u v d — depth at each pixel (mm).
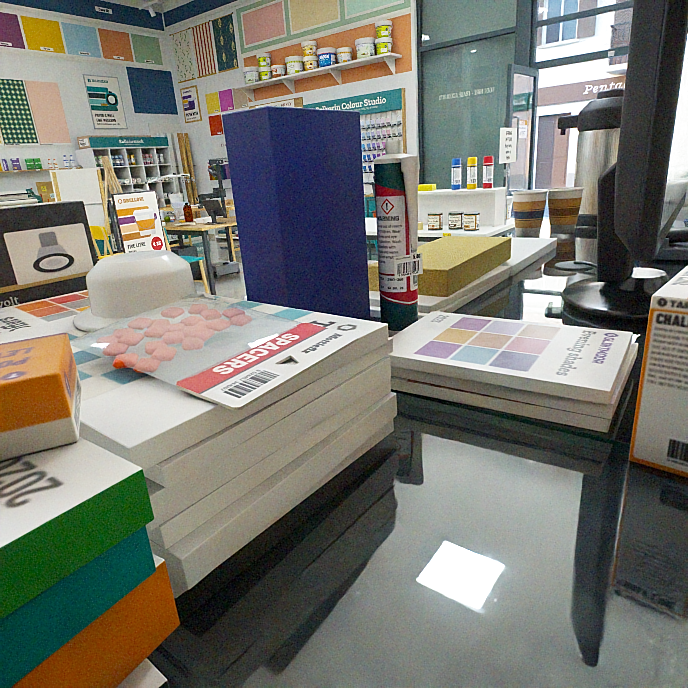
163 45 9586
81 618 172
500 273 845
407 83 7053
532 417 420
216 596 279
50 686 166
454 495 347
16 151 7921
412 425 443
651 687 215
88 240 665
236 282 6076
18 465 183
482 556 293
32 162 8006
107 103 8907
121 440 237
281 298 567
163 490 245
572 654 232
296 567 295
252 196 545
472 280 782
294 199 545
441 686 222
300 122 534
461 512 330
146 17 9245
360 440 366
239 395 271
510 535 307
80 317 437
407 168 555
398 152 578
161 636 206
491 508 332
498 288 872
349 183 617
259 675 233
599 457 377
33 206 608
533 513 324
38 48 7948
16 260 602
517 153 5871
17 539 145
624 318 626
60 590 164
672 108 423
